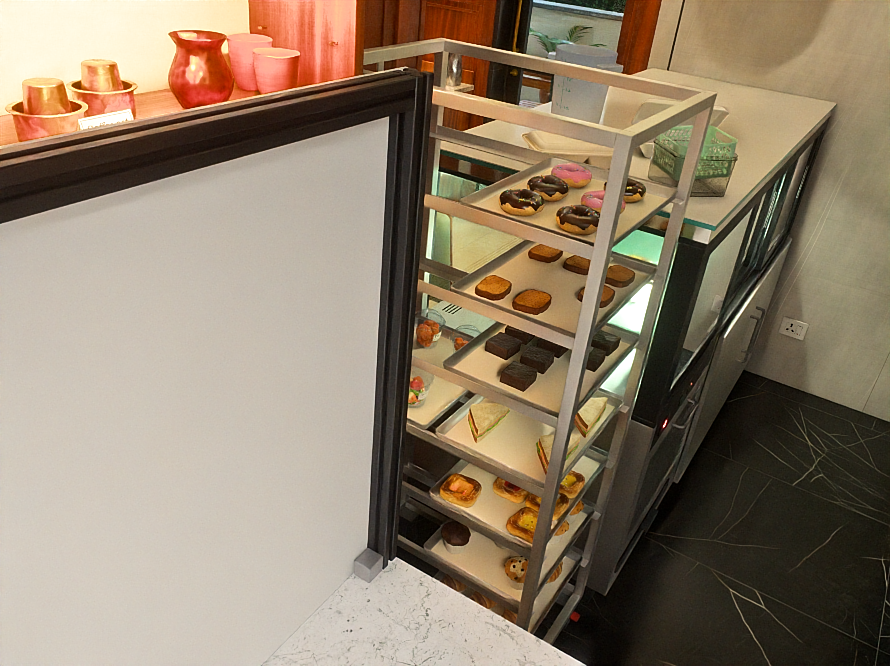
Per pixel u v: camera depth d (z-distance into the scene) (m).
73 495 0.721
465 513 1.692
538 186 1.450
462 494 1.738
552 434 1.701
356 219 0.968
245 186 0.778
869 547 2.675
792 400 3.479
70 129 0.912
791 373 3.555
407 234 1.013
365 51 1.511
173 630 0.932
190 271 0.752
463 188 5.029
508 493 1.748
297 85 1.316
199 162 0.664
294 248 0.881
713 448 3.103
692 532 2.661
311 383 1.009
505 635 1.244
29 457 0.664
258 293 0.853
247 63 1.224
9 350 0.612
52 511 0.706
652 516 2.455
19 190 0.542
